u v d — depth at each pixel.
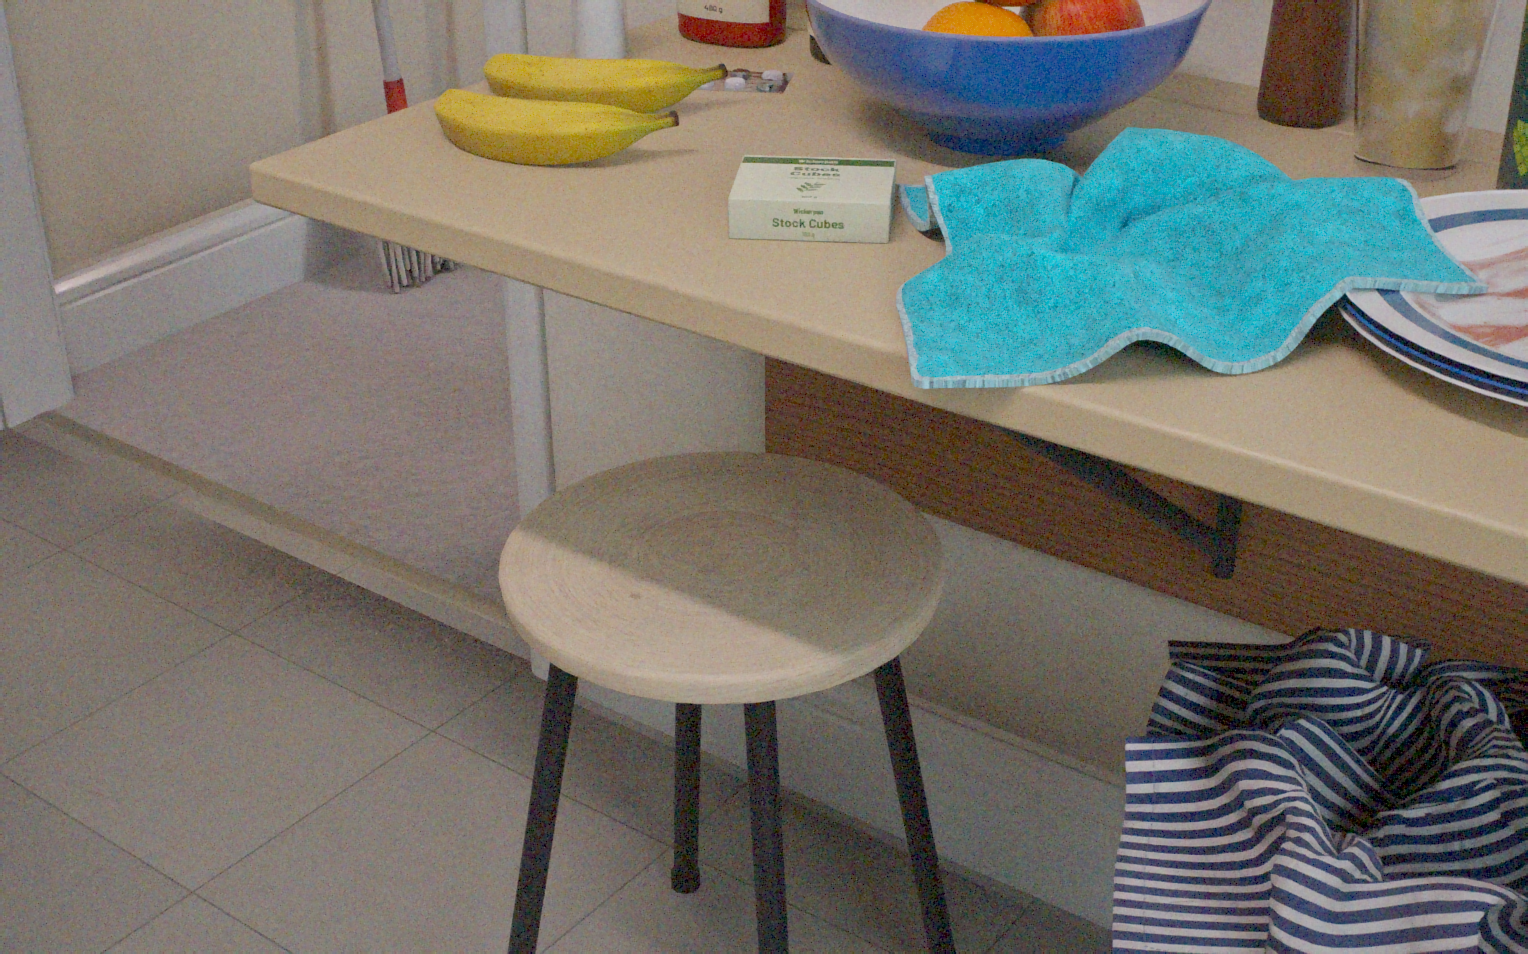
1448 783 1.033
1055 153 1.189
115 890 1.729
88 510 2.347
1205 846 1.069
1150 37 1.092
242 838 1.793
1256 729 1.057
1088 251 1.034
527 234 1.078
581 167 1.175
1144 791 1.080
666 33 1.435
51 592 2.180
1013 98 1.098
